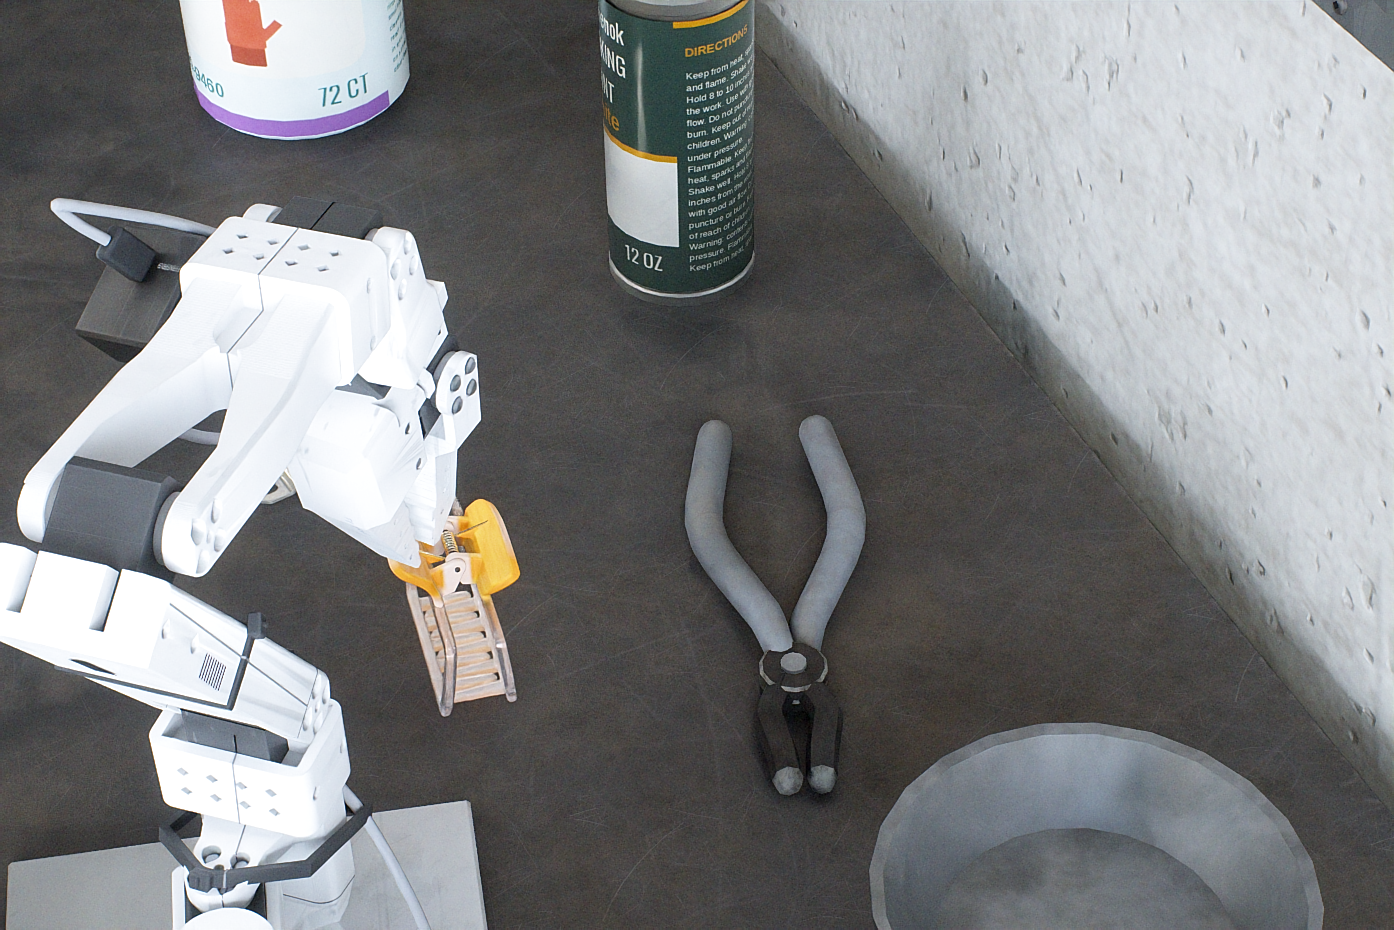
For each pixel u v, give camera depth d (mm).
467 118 1265
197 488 690
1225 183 986
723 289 1155
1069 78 1081
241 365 736
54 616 671
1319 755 951
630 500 1059
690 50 1065
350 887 863
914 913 867
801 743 959
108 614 677
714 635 1001
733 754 955
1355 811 931
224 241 770
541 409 1102
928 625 1003
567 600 1016
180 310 753
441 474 905
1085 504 1053
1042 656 990
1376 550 957
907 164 1264
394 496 856
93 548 682
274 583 1026
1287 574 1025
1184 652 991
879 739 960
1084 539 1038
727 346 1132
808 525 1046
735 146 1110
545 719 970
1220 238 1001
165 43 1319
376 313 774
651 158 1103
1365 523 959
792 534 1043
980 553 1033
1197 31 974
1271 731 960
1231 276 1001
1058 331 1158
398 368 812
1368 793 937
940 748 956
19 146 1253
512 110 1270
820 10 1314
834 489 1041
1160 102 1015
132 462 730
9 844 928
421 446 864
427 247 1188
